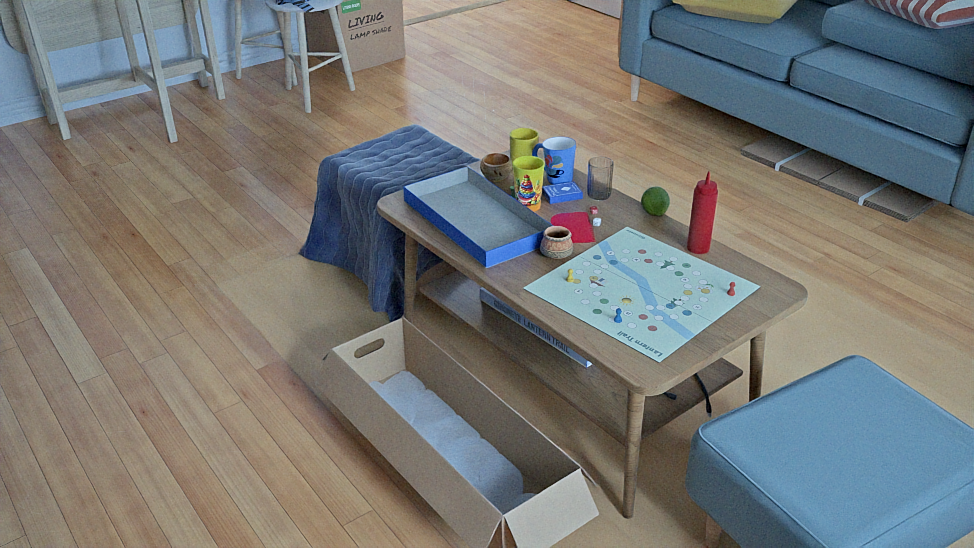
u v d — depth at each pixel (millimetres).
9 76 3841
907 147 3006
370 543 2042
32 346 2646
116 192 3404
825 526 1642
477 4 5181
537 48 4600
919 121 2956
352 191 2702
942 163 2928
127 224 3211
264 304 2803
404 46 4481
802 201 3286
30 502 2156
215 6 4228
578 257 2199
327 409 2407
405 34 4794
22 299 2841
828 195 3320
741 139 3711
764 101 3407
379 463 2243
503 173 2500
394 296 2702
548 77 4283
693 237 2190
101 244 3103
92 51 3993
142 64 4146
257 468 2235
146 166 3577
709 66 3567
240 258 3020
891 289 2828
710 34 3528
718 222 3173
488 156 2550
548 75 4303
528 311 2027
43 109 3965
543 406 2406
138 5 3439
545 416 2375
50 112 3881
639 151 3634
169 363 2573
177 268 2975
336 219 2851
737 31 3481
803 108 3279
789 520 1675
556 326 1978
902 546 1682
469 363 2556
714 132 3768
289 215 3249
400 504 2134
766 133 3754
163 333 2688
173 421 2377
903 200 3231
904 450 1794
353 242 2824
